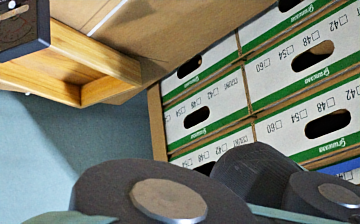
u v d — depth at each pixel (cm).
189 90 106.0
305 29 81.0
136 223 5.3
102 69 80.5
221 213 6.0
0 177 97.6
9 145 100.9
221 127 95.5
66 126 110.3
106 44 83.6
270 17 87.9
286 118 82.4
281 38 86.1
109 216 5.3
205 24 81.0
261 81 88.0
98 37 80.9
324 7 78.5
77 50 75.9
